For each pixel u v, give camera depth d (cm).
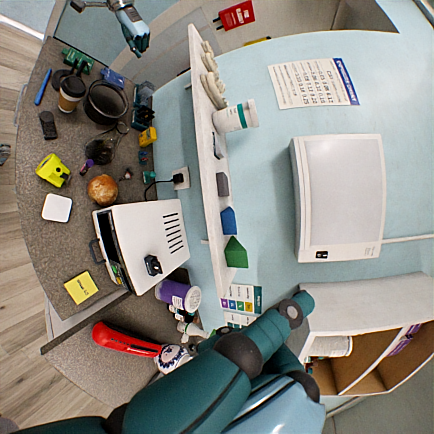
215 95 27.1
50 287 15.9
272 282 42.6
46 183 17.1
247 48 27.7
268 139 34.7
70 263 22.1
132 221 26.4
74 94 14.2
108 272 32.3
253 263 44.2
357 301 22.4
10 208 27.7
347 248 25.8
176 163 48.9
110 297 34.9
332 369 29.4
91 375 15.0
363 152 20.1
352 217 24.2
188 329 53.6
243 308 49.2
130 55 60.3
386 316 14.1
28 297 30.3
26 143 11.0
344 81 19.8
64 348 13.0
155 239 32.6
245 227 43.0
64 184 21.6
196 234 51.3
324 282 34.8
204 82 23.4
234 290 49.0
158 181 50.2
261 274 43.8
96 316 25.1
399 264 22.1
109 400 14.4
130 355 29.2
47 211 17.1
